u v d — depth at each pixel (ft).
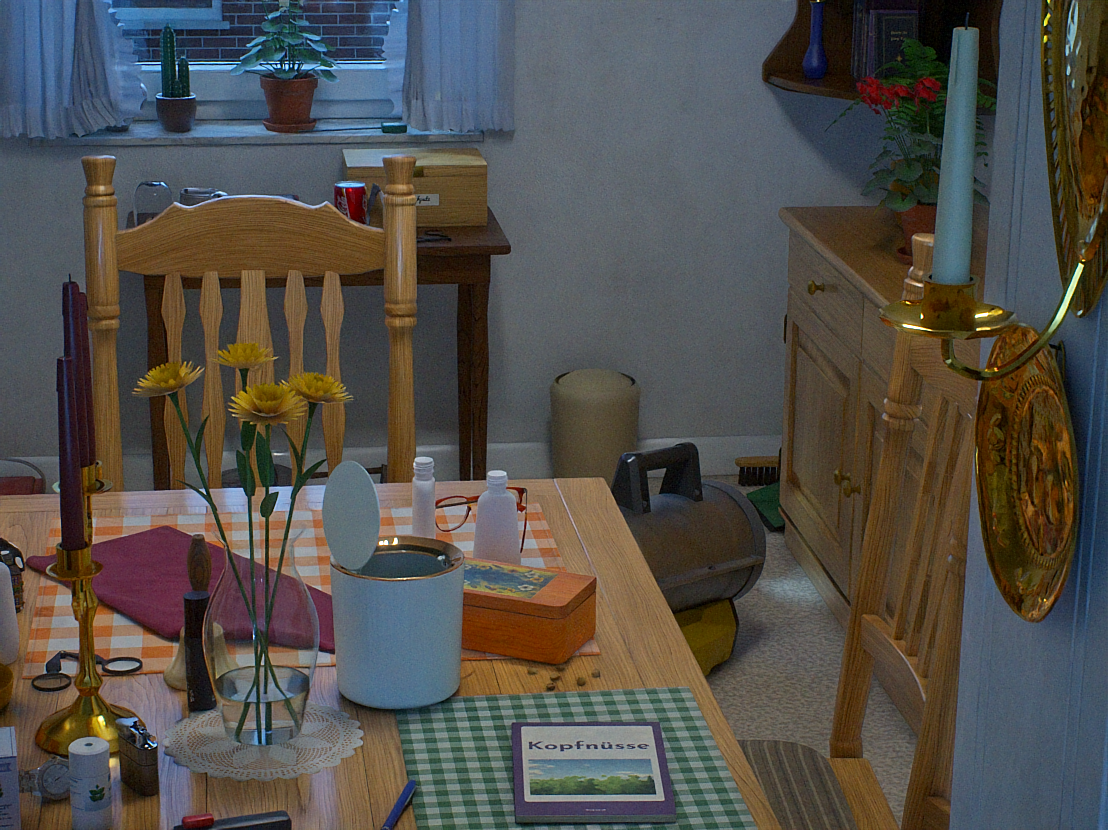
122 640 8.603
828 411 15.484
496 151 17.640
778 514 17.659
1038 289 4.844
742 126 17.845
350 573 7.925
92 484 7.555
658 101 17.703
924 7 17.390
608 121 17.693
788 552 16.883
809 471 16.034
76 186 17.285
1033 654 4.935
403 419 11.275
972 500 5.311
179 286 11.188
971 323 4.519
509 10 17.231
